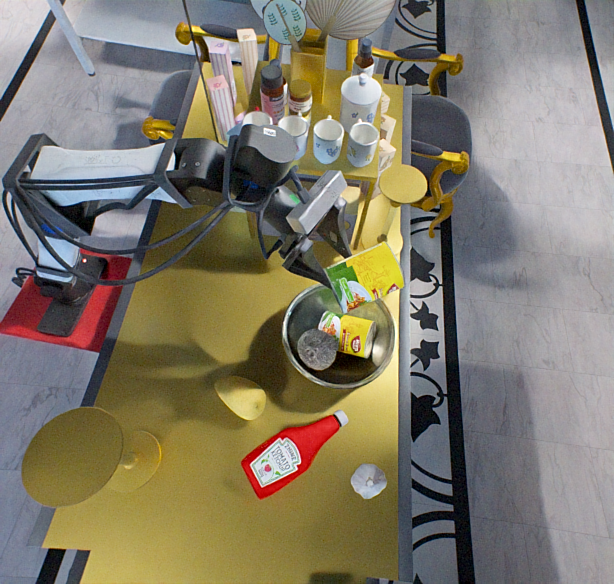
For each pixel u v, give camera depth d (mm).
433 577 1600
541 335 2044
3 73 2624
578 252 2262
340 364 840
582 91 2801
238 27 2578
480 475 1757
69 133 2457
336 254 962
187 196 542
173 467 754
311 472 759
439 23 3055
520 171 2494
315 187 504
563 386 1939
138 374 822
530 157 2544
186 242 958
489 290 2139
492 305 2103
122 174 535
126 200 2278
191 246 508
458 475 1753
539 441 1829
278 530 719
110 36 2477
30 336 899
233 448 771
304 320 854
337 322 800
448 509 1697
